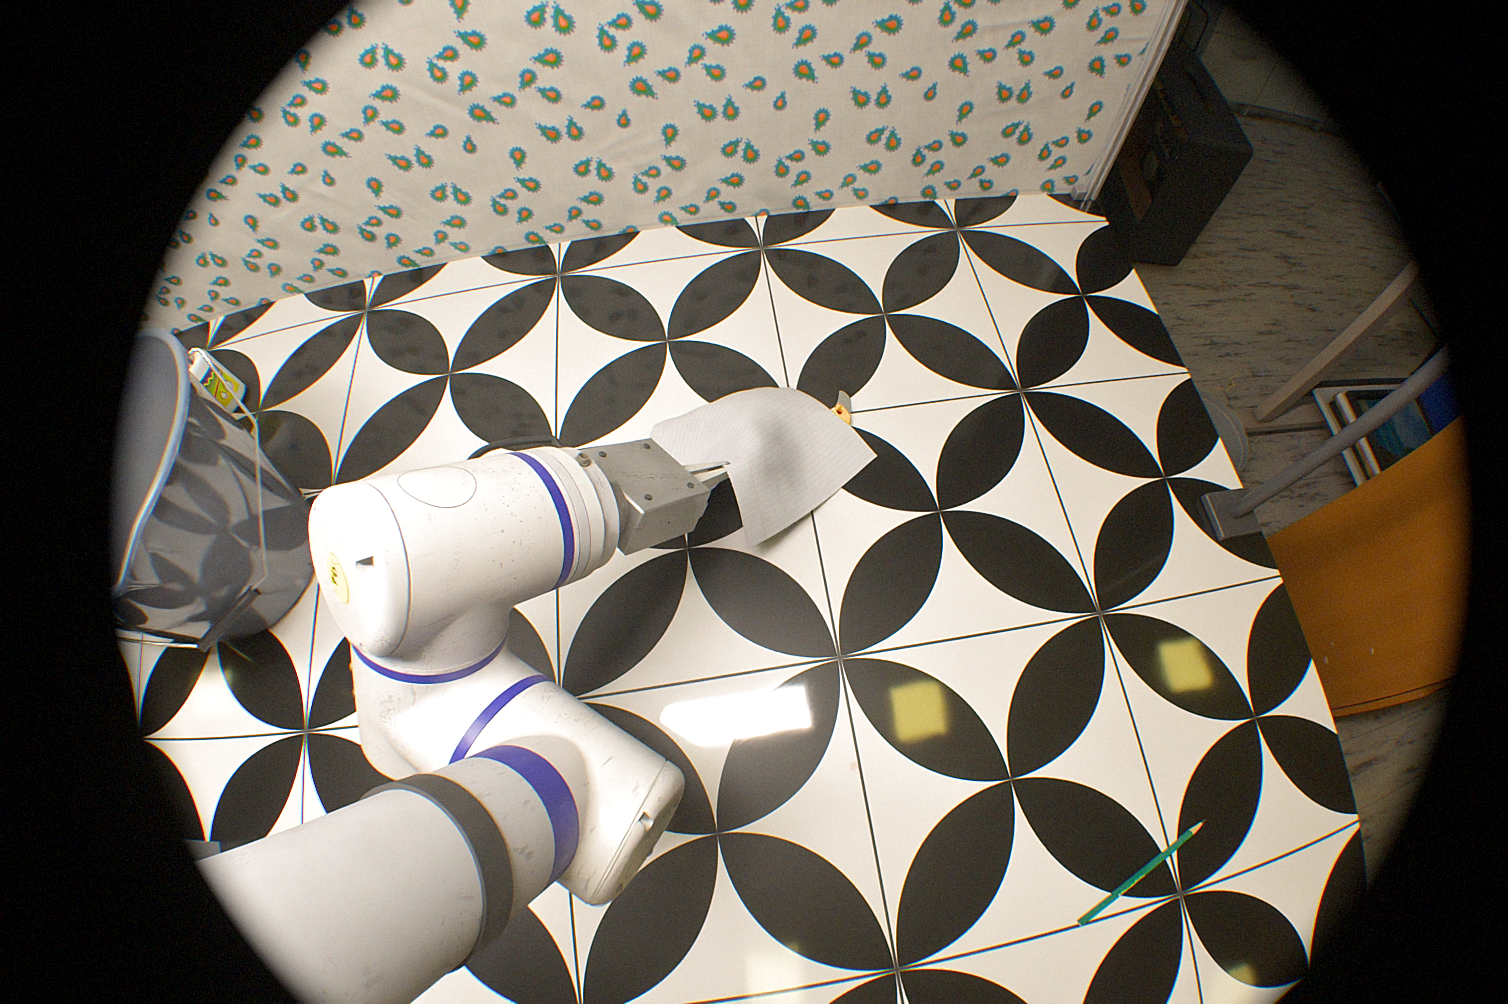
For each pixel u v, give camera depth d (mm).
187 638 531
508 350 778
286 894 163
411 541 297
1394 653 1019
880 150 799
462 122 657
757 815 568
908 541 677
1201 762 583
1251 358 1868
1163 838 556
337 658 619
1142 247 1930
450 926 215
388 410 742
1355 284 2040
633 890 540
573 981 507
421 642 327
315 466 711
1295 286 2011
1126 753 588
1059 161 848
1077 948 519
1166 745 591
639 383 757
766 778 581
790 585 656
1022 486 704
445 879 221
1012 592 654
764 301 810
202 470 459
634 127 712
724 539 676
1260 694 609
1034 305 812
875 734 597
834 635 635
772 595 652
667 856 552
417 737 353
